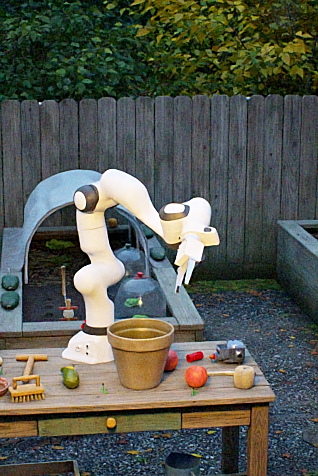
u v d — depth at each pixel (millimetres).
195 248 3288
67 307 5378
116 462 4767
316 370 5972
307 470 4697
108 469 4695
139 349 3460
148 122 7484
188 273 3206
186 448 4917
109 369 3750
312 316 6855
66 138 7425
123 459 4798
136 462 4771
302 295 7095
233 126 7582
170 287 5934
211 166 7632
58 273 6552
